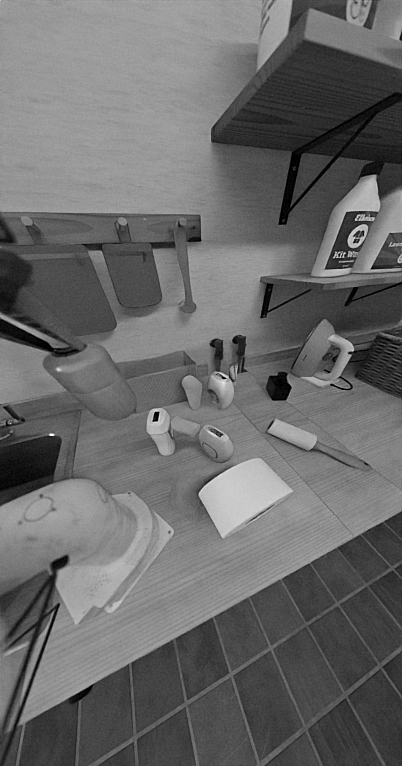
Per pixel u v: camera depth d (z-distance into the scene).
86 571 0.263
